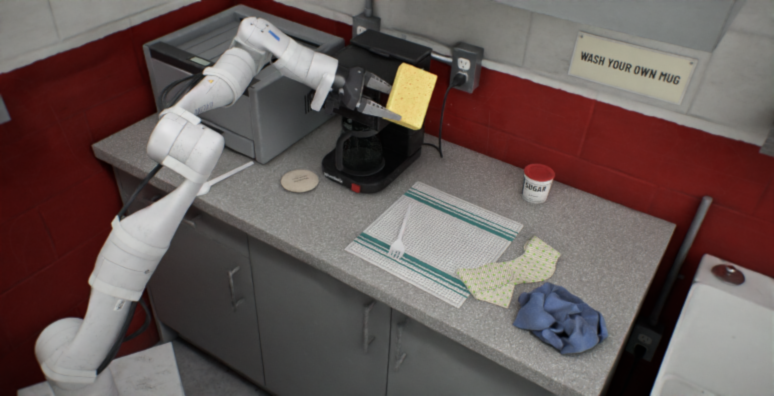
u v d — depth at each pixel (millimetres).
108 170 1908
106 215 1965
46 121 1688
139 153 1778
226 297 1918
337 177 1679
